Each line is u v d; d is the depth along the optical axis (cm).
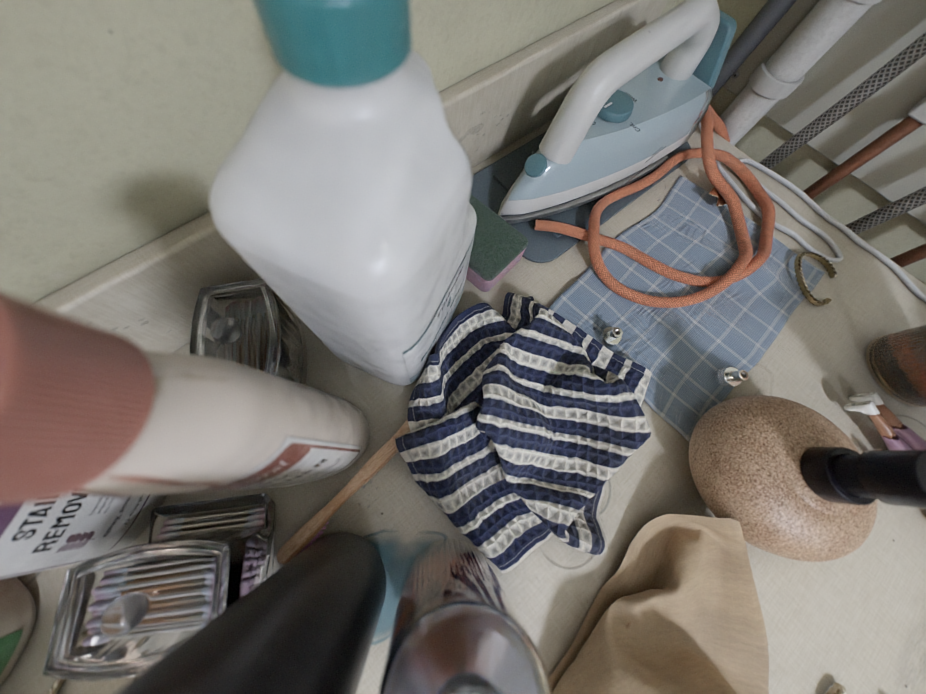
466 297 34.4
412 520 27.2
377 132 11.8
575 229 36.0
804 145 44.4
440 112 13.4
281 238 12.7
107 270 22.5
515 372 28.6
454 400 30.3
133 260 22.9
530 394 28.5
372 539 26.6
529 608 25.6
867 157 37.9
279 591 14.6
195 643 10.7
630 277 36.2
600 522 27.9
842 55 36.9
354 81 10.4
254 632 11.4
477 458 27.9
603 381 25.5
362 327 16.9
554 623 25.3
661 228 38.5
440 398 27.1
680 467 29.7
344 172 11.8
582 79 27.3
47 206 18.6
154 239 23.8
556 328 28.6
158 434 9.7
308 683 10.8
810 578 27.3
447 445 26.2
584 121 28.7
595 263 34.9
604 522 27.9
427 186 13.3
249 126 12.6
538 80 35.8
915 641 26.2
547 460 27.5
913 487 18.1
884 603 27.0
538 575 26.4
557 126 29.9
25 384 6.3
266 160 12.2
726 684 22.2
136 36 16.1
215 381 11.5
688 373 32.7
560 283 35.5
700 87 35.5
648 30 27.2
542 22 32.5
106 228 21.3
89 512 20.9
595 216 35.8
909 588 27.4
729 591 25.3
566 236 37.2
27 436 6.5
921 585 27.5
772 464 23.7
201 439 10.8
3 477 6.5
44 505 18.4
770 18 36.9
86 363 7.6
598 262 34.7
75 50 15.2
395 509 27.4
